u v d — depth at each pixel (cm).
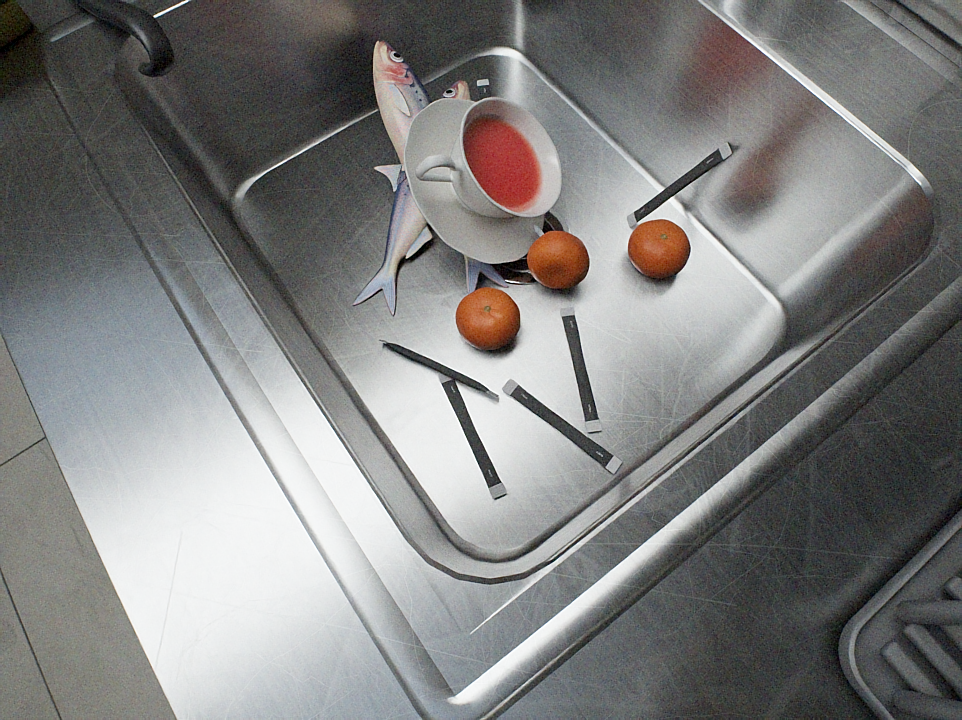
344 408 39.3
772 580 28.0
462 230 50.8
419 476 47.1
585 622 27.1
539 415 48.3
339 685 26.6
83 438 31.0
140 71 41.0
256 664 27.0
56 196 36.8
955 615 22.2
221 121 52.1
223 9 45.3
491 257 51.2
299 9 48.9
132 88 42.9
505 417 48.8
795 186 44.5
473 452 47.2
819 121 40.0
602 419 48.6
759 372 47.3
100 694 106.7
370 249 54.8
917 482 29.6
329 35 52.3
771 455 29.8
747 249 52.2
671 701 26.2
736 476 29.5
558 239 48.5
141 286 34.3
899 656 24.7
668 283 53.1
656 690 26.4
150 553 28.8
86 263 35.0
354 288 53.3
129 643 109.9
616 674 26.6
